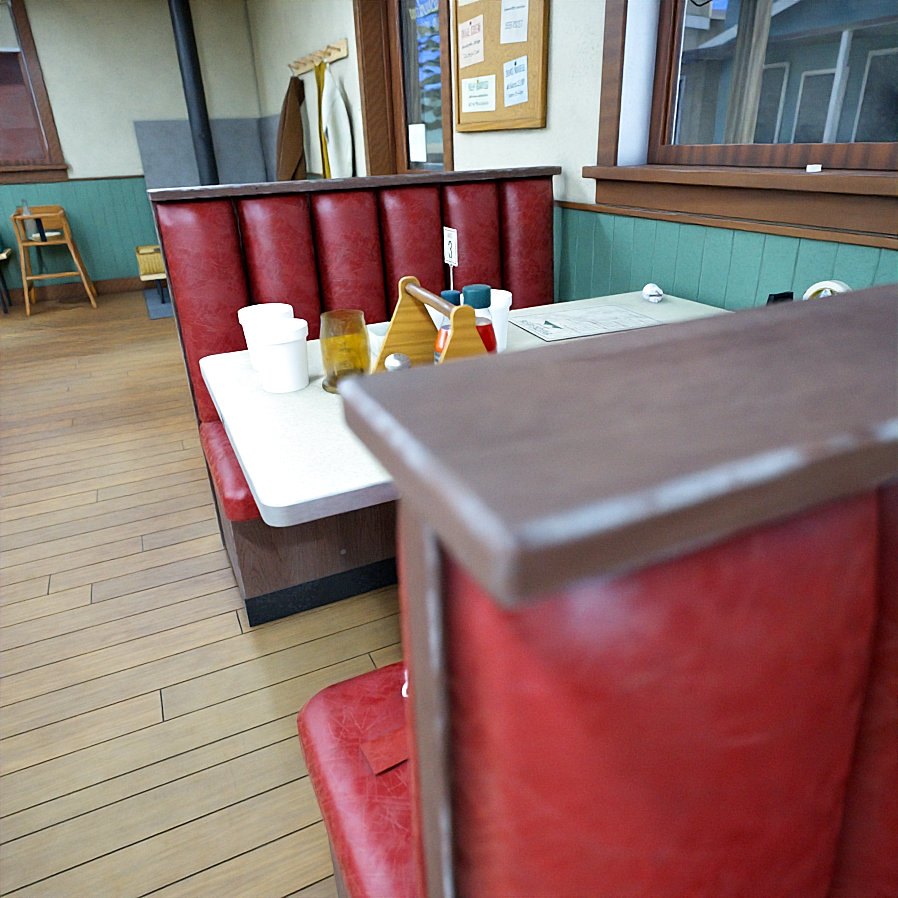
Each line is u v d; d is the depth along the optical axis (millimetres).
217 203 1700
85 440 2912
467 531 186
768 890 271
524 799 240
